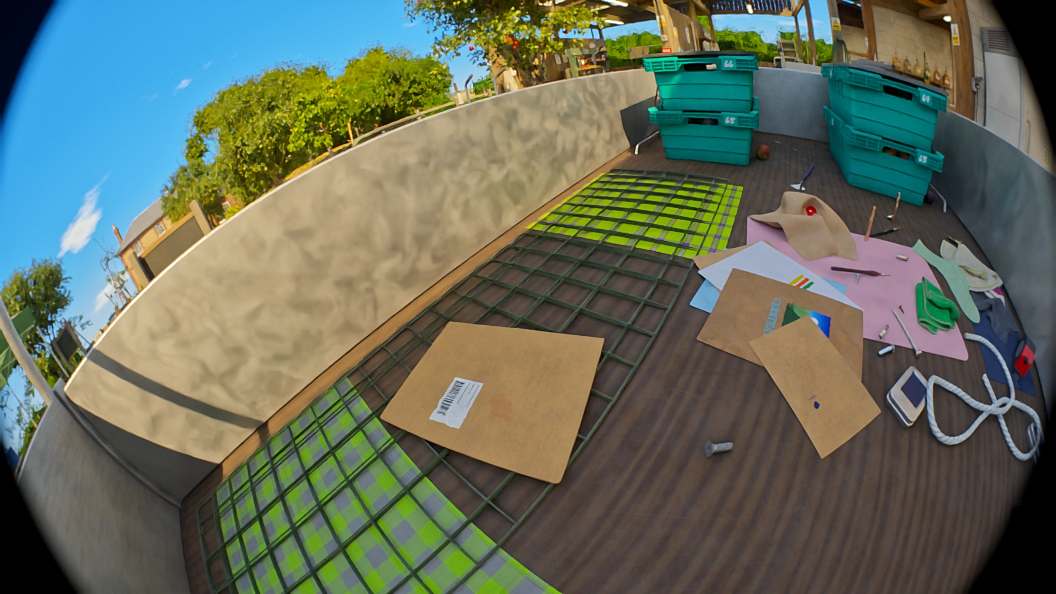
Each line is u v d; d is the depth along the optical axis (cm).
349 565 23.2
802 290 39.4
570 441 32.6
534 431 34.6
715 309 43.3
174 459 27.4
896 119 37.4
